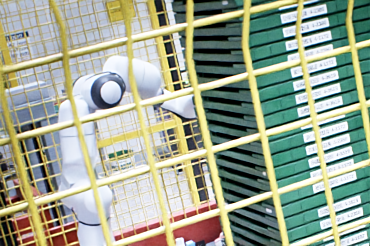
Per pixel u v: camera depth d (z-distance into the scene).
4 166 5.839
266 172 2.127
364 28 2.142
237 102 2.255
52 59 0.661
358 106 0.799
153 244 3.327
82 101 2.891
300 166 2.131
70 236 3.336
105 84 2.850
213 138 2.359
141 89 2.996
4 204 3.153
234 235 2.439
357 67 0.786
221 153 2.342
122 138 5.473
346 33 2.124
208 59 2.230
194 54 2.302
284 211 2.132
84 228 2.932
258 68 2.042
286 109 2.096
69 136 2.890
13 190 9.282
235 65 2.093
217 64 2.307
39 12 9.099
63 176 2.938
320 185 2.161
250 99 2.078
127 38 0.677
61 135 2.889
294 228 2.158
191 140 5.666
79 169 2.938
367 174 2.213
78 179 2.946
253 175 2.288
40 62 0.658
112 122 9.616
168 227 0.735
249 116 2.112
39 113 4.184
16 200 4.816
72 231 3.336
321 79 2.115
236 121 2.185
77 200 2.879
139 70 2.969
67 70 0.669
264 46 2.041
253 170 2.190
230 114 2.293
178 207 7.825
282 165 2.117
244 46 0.738
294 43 2.070
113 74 2.895
